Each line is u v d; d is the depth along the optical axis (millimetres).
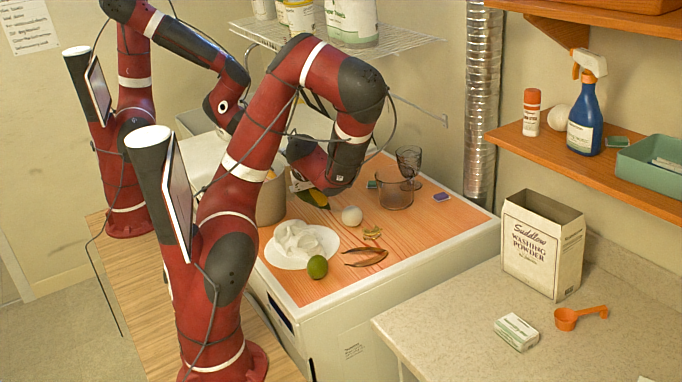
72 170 3138
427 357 1353
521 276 1526
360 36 1781
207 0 3157
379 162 2137
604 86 1373
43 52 2857
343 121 1220
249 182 1258
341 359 1579
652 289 1427
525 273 1508
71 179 3153
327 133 2436
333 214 1852
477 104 1652
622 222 1465
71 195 3185
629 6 1016
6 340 3008
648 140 1195
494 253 1744
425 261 1602
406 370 1621
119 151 1781
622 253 1472
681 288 1351
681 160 1175
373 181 1977
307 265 1548
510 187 1808
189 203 1152
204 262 1117
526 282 1518
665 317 1375
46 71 2895
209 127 3296
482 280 1572
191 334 1161
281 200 1821
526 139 1369
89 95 1712
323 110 2756
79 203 3223
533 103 1336
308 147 1513
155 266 1724
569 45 1337
